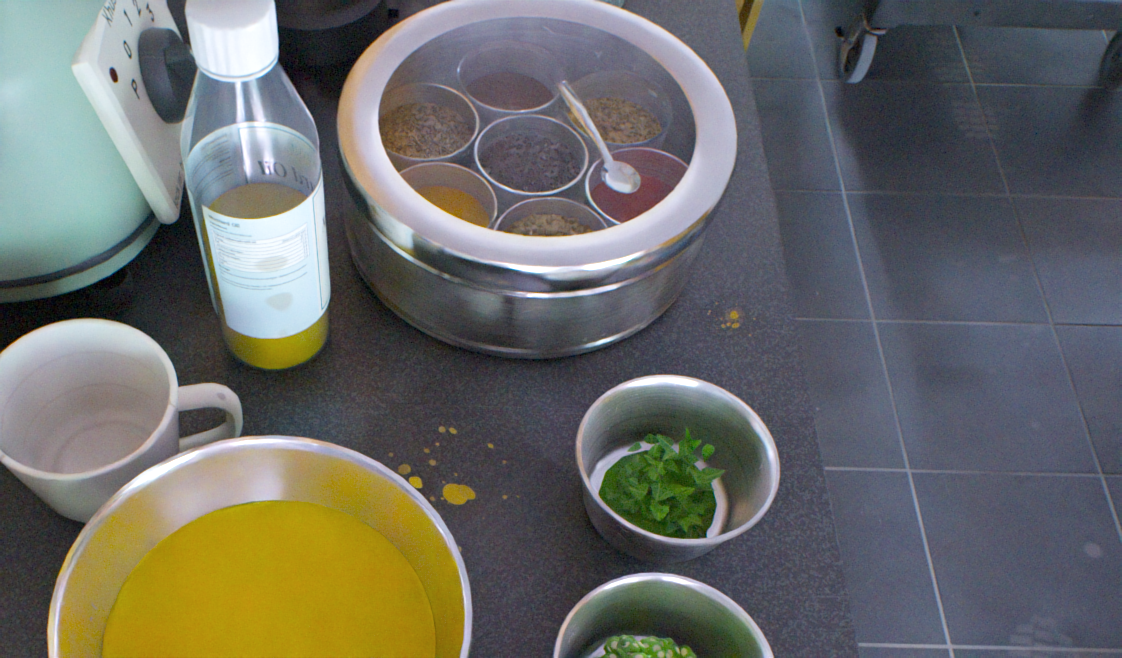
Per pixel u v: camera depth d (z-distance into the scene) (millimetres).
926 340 1697
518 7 534
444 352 523
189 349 521
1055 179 1864
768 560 473
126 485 403
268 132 450
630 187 509
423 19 529
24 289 501
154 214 515
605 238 464
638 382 467
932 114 1935
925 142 1902
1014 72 1990
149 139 484
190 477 417
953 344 1694
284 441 414
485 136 528
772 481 445
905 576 1504
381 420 504
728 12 643
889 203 1832
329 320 512
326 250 471
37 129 440
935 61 2000
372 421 503
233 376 514
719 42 630
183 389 442
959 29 2044
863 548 1523
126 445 488
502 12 533
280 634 411
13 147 441
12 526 475
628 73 515
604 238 464
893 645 1457
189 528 431
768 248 557
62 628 381
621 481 474
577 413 507
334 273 545
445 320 505
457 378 516
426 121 538
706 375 519
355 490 423
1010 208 1831
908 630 1466
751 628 414
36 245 478
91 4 442
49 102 436
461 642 378
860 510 1552
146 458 425
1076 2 1773
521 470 492
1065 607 1485
